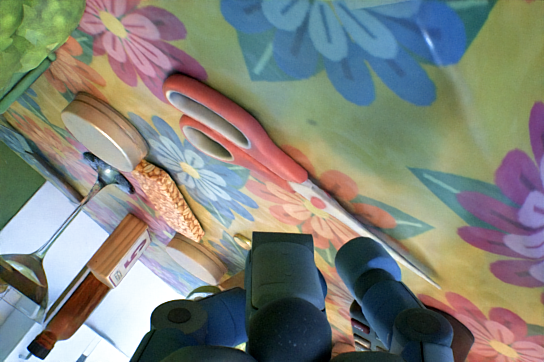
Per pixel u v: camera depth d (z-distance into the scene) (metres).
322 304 0.159
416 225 0.336
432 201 0.306
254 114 0.342
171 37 0.325
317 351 0.144
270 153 0.353
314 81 0.279
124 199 0.715
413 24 0.214
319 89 0.282
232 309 0.222
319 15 0.239
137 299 1.507
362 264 0.255
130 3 0.320
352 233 0.399
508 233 0.288
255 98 0.326
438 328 0.216
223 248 0.631
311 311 0.149
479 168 0.260
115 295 1.466
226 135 0.360
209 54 0.316
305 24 0.249
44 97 0.560
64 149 0.685
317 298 0.159
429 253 0.357
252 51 0.289
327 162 0.338
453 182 0.281
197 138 0.403
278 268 0.173
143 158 0.535
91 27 0.374
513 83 0.249
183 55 0.333
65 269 1.375
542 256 0.291
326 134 0.313
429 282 0.391
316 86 0.282
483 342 0.422
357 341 0.519
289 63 0.279
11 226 1.286
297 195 0.400
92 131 0.478
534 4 0.252
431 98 0.241
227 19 0.279
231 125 0.362
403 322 0.219
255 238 0.199
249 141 0.347
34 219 1.316
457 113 0.239
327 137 0.315
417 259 0.373
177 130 0.432
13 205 1.290
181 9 0.296
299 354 0.142
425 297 0.416
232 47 0.297
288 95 0.303
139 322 1.518
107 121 0.469
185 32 0.312
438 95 0.237
